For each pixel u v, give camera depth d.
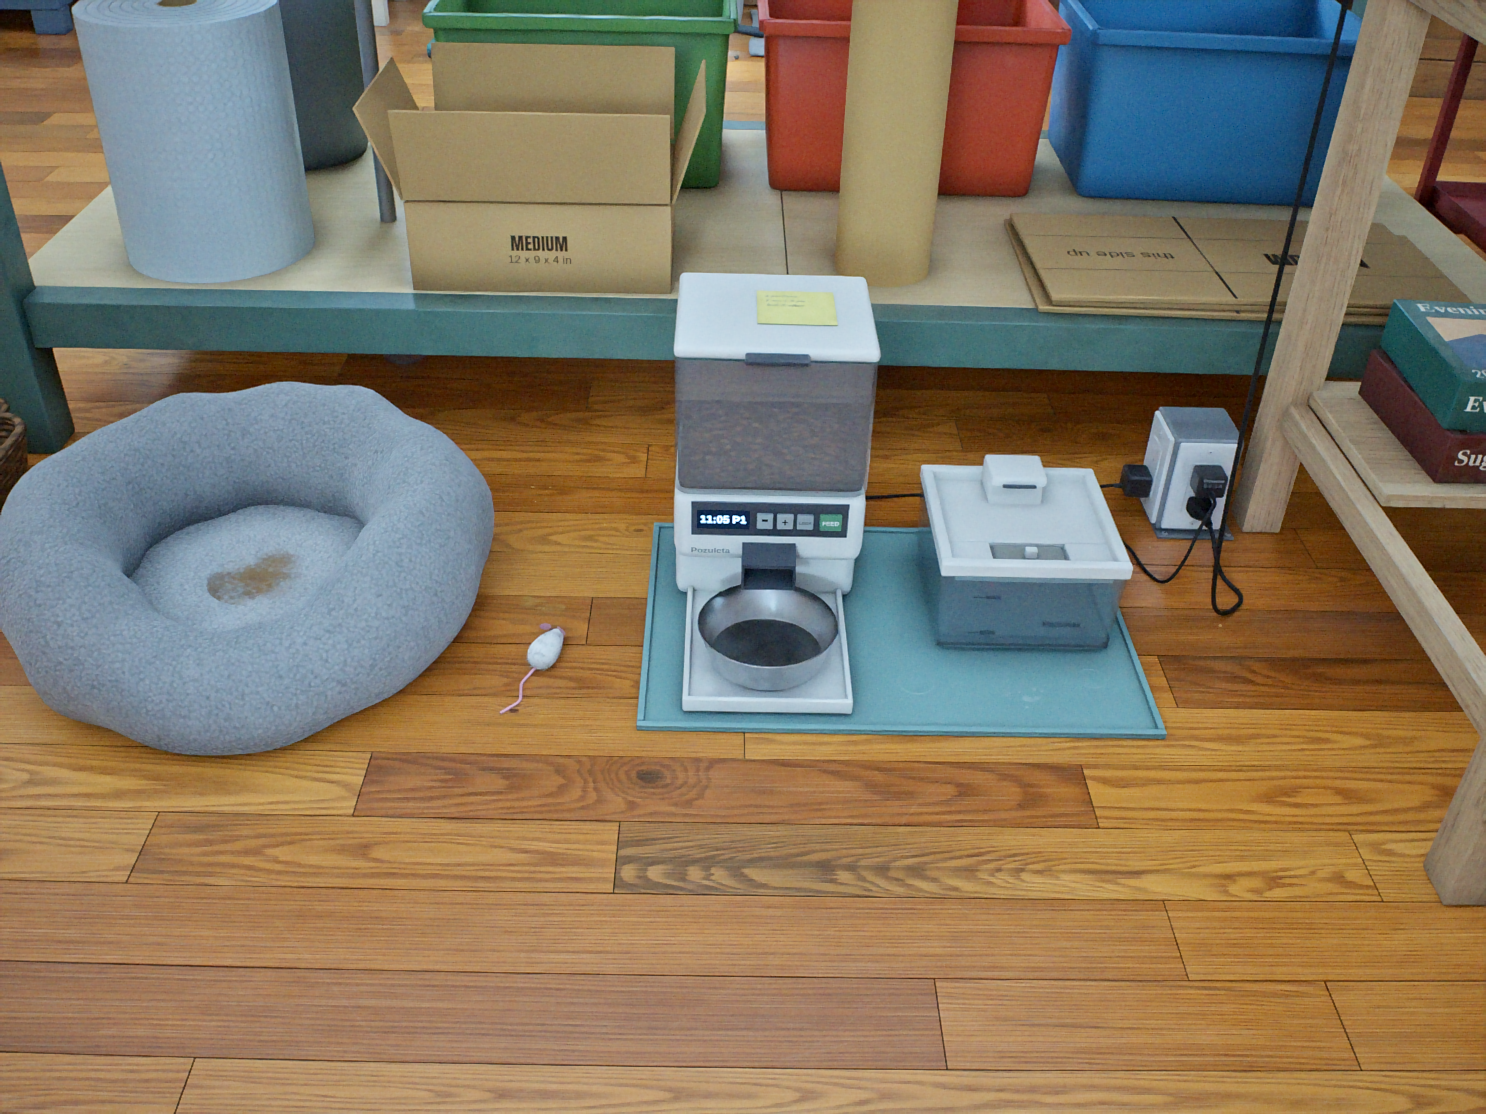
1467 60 2.091
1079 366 1.637
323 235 1.766
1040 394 1.887
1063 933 1.113
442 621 1.305
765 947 1.093
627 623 1.436
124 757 1.248
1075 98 1.964
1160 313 1.628
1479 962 1.098
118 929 1.086
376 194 1.893
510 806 1.213
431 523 1.309
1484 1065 1.017
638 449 1.732
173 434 1.439
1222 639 1.443
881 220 1.631
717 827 1.200
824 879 1.154
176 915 1.100
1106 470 1.724
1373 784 1.267
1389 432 1.433
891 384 1.898
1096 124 1.894
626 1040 1.018
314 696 1.233
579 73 1.728
